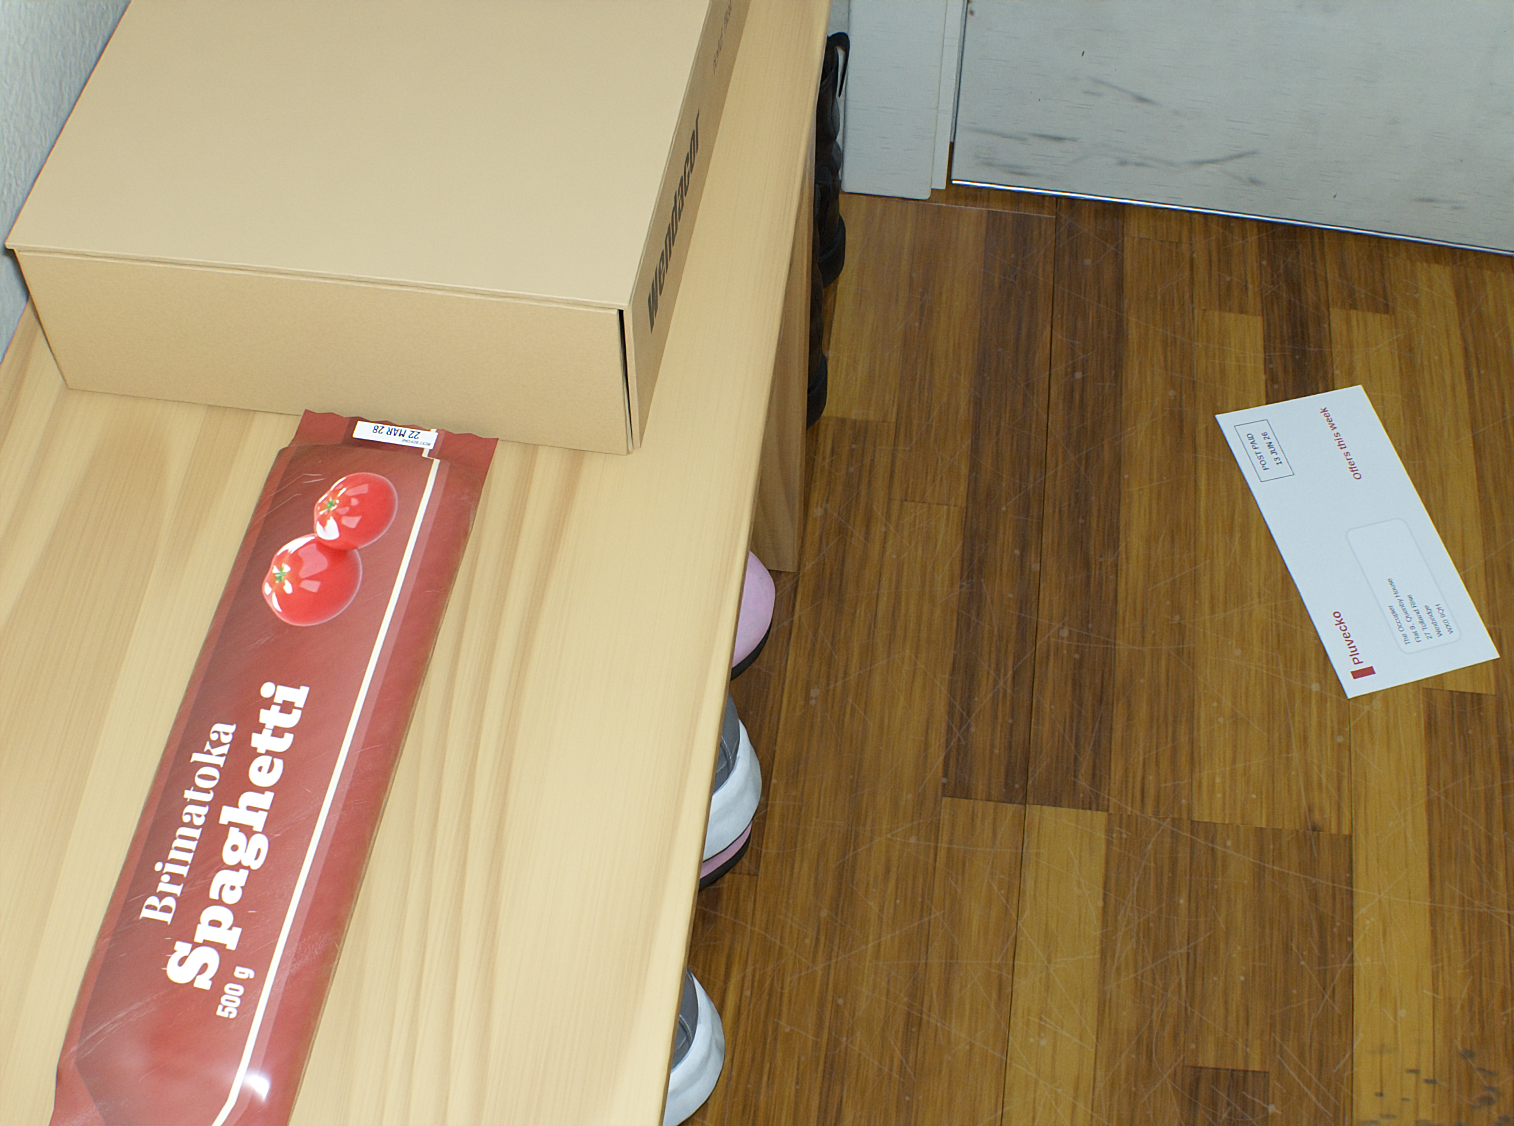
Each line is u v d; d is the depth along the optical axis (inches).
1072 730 47.63
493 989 24.79
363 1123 23.80
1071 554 50.33
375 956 25.01
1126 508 51.09
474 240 27.05
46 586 28.01
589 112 28.39
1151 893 45.32
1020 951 44.59
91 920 25.21
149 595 27.93
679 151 28.89
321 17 29.64
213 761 25.34
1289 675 48.41
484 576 28.09
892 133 54.83
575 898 25.47
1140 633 49.08
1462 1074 42.72
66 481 29.02
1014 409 52.79
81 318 28.35
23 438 29.47
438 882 25.58
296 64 29.06
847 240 56.01
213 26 29.60
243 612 26.61
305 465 27.97
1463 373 53.62
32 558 28.28
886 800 46.65
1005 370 53.50
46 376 30.12
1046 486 51.46
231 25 29.60
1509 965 44.14
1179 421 52.61
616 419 28.40
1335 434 52.33
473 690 27.11
